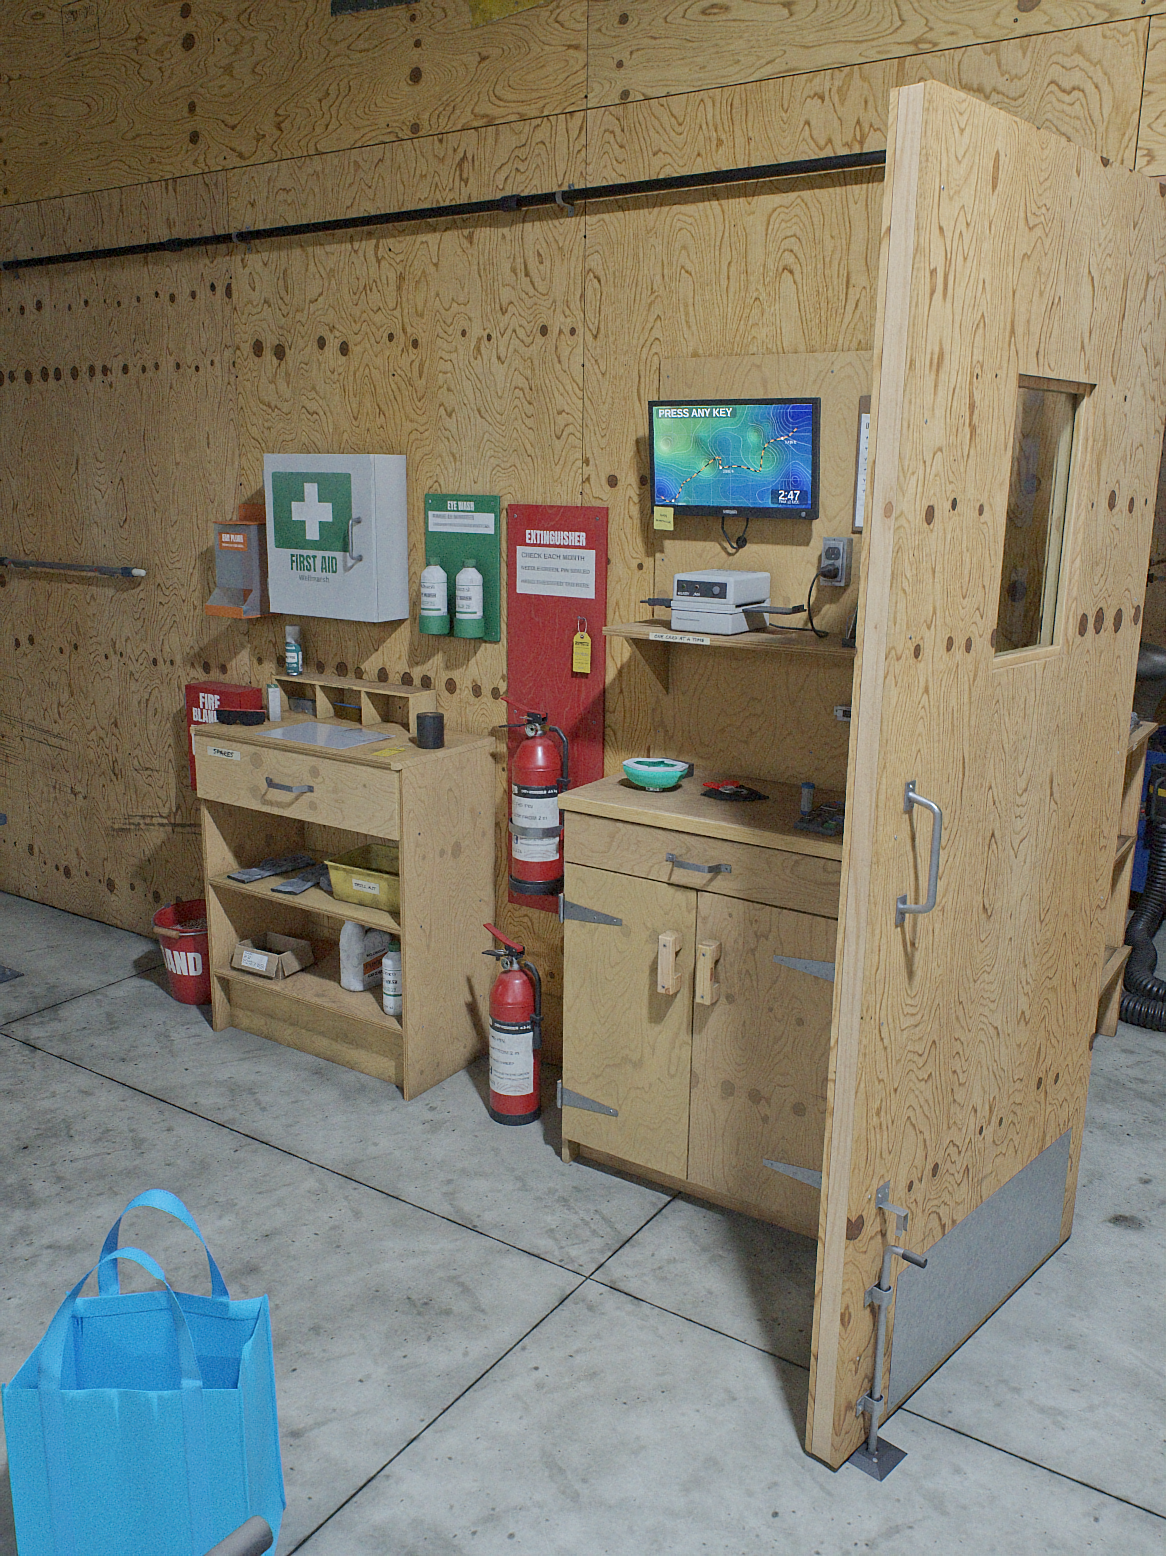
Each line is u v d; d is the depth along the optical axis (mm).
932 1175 2216
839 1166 2029
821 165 2645
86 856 4617
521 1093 3241
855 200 2672
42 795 4697
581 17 2936
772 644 2685
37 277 4165
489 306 3222
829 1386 2116
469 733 3509
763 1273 2673
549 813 3274
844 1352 2082
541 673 3331
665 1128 2878
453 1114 3313
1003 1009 2318
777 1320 2526
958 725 2000
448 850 3368
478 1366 2386
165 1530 1807
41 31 3937
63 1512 1798
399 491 3457
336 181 3416
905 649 1839
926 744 1934
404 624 3576
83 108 3898
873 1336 2152
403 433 3450
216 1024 3768
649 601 2870
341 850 3884
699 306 2909
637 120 2907
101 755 4456
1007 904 2252
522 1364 2393
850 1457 2174
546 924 3496
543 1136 3210
